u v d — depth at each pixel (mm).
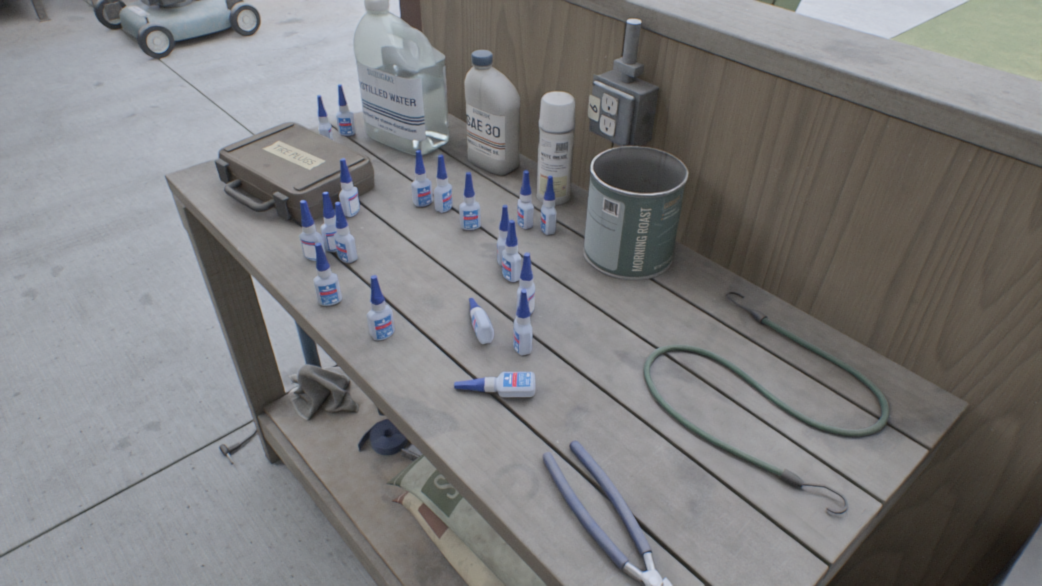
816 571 783
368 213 1317
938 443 942
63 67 3936
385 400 965
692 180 1225
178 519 1791
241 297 1587
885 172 965
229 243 1250
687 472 880
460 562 1384
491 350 1042
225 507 1819
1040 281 879
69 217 2817
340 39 4338
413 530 1529
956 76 930
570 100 1238
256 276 1205
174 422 2029
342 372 1875
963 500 1091
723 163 1161
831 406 967
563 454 901
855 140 978
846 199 1024
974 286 941
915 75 932
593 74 1295
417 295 1137
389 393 974
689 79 1142
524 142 1535
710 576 776
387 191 1378
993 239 898
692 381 999
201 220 1338
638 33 1146
